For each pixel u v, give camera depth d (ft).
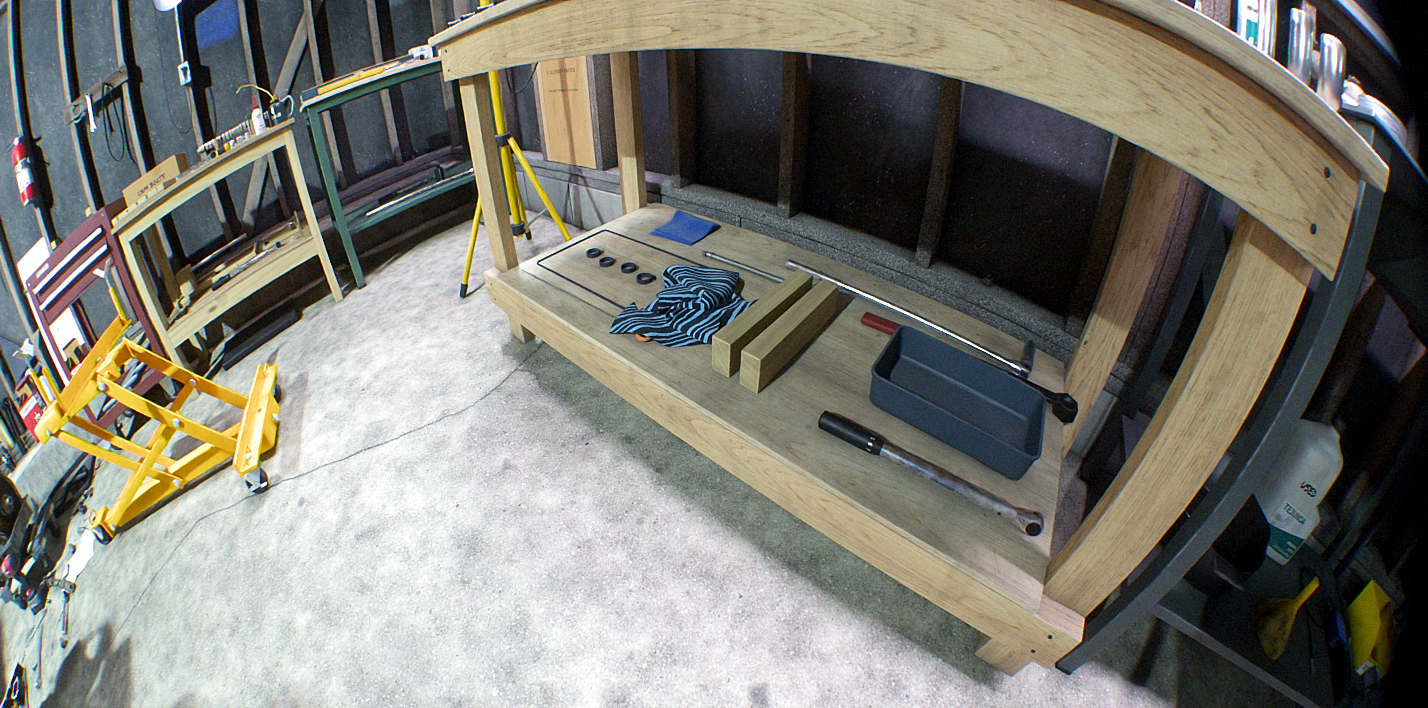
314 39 5.227
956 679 1.700
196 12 3.150
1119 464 2.322
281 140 3.760
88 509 1.964
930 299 3.051
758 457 2.164
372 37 6.197
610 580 2.345
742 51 3.599
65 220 2.134
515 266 3.717
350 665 1.803
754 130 3.943
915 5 0.844
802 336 2.585
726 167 4.381
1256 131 0.285
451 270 5.519
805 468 1.973
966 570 1.495
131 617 1.408
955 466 1.888
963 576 1.517
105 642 1.087
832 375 2.450
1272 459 0.511
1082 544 1.156
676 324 2.818
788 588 2.252
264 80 4.938
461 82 2.879
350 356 4.135
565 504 2.747
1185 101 0.432
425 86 7.658
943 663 1.783
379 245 6.699
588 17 1.619
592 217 5.894
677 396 2.429
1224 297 0.557
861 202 3.544
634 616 2.180
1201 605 0.960
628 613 2.194
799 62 3.090
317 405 3.529
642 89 4.626
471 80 2.761
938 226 2.938
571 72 4.859
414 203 5.727
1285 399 0.450
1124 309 1.777
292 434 3.219
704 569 2.380
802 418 2.213
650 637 2.088
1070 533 2.163
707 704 1.809
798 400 2.313
